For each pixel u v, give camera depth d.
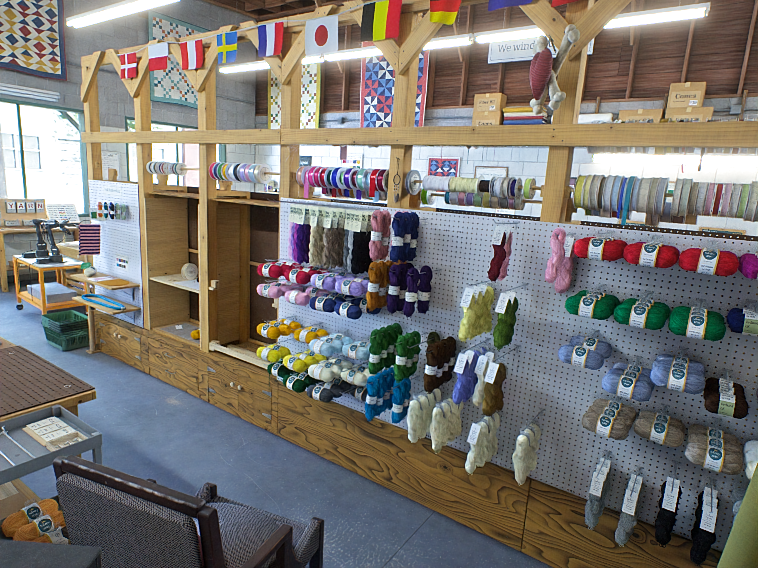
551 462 2.302
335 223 2.695
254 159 10.621
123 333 4.445
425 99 7.969
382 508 2.709
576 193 2.064
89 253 4.353
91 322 4.650
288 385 2.891
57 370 2.093
